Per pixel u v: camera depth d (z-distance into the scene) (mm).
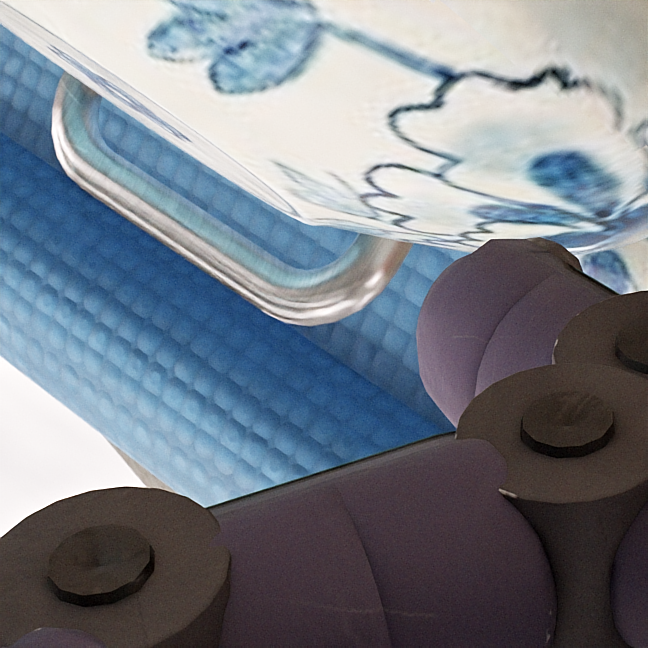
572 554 82
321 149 192
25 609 79
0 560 82
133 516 83
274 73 181
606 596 84
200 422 1480
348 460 1413
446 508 82
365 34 172
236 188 1526
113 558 80
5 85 1666
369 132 186
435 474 83
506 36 171
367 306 1456
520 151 184
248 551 80
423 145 185
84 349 1547
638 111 182
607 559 83
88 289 1550
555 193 193
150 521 83
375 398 1440
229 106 191
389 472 84
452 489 82
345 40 173
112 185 744
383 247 688
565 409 86
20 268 1586
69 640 76
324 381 1453
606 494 81
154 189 737
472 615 81
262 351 1478
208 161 236
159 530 82
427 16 169
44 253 1578
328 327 1476
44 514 84
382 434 1417
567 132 182
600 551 82
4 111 1667
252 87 185
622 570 82
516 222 201
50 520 84
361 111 182
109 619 78
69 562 80
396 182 195
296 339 1485
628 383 88
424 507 82
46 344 1575
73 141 757
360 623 80
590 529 82
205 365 1485
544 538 82
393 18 169
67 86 765
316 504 82
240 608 79
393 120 182
